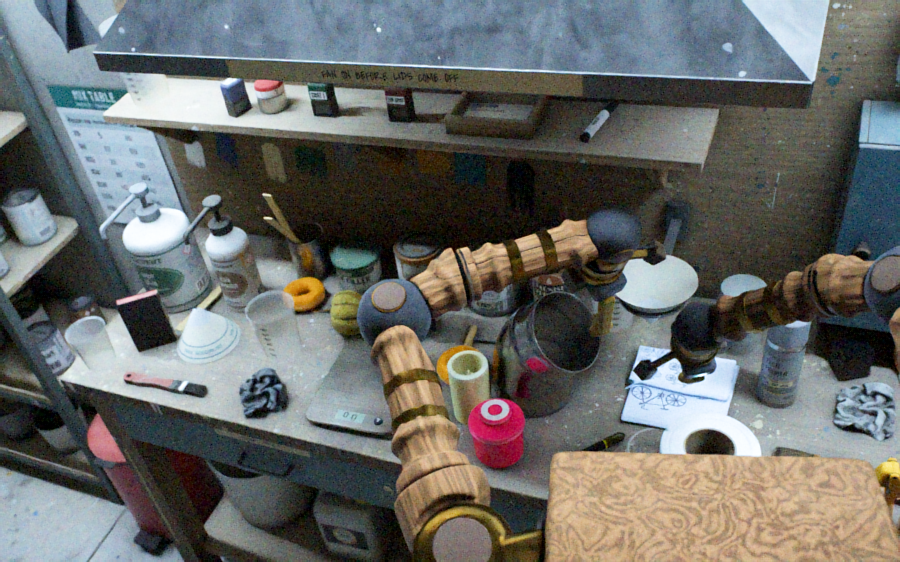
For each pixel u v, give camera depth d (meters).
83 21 1.895
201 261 2.022
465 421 1.624
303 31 1.109
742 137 1.509
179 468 2.508
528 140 1.518
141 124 1.856
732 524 0.785
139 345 1.939
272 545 2.375
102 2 1.932
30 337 2.346
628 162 1.435
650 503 0.813
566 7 0.960
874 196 1.338
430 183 1.867
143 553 2.666
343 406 1.696
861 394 1.522
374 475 1.699
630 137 1.471
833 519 0.767
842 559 0.740
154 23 1.204
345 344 1.828
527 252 1.056
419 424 0.937
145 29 1.214
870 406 1.482
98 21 1.976
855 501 0.779
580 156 1.465
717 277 1.729
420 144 1.586
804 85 0.882
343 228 2.071
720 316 1.128
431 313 1.072
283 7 1.110
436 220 1.932
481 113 1.586
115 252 2.575
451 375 1.557
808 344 1.638
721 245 1.675
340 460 1.713
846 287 0.970
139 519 2.622
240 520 2.456
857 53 1.341
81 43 1.950
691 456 0.850
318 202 2.046
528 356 1.496
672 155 1.411
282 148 1.975
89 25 1.900
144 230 1.919
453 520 0.862
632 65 0.949
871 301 0.930
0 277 2.338
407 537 0.896
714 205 1.622
